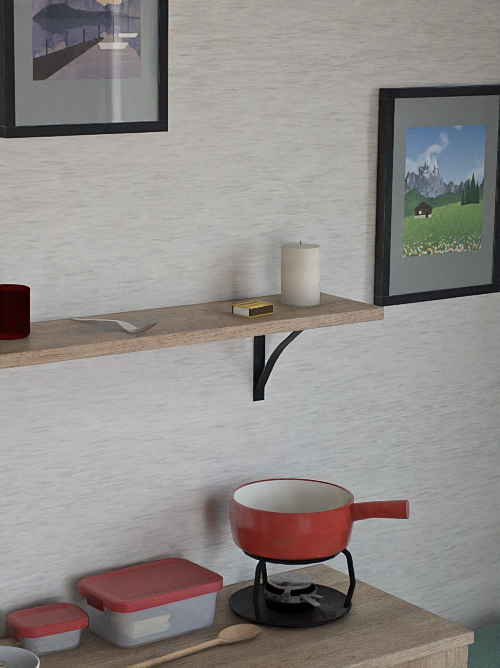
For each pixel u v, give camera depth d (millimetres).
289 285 2906
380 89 3075
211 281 2937
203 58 2850
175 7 2801
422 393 3272
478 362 3345
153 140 2820
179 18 2810
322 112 3016
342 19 3007
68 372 2800
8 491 2771
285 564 2835
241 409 3022
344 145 3057
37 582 2834
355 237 3109
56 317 2769
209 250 2924
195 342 2692
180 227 2881
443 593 3397
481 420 3377
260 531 2815
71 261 2768
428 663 2807
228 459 3024
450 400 3318
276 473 3094
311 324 2824
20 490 2784
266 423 3061
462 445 3358
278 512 3005
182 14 2812
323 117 3019
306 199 3028
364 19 3036
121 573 2866
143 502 2932
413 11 3098
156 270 2867
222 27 2862
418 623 2880
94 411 2842
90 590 2777
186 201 2879
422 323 3241
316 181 3034
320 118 3016
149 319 2773
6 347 2544
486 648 3263
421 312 3235
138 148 2806
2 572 2791
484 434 3389
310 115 3001
